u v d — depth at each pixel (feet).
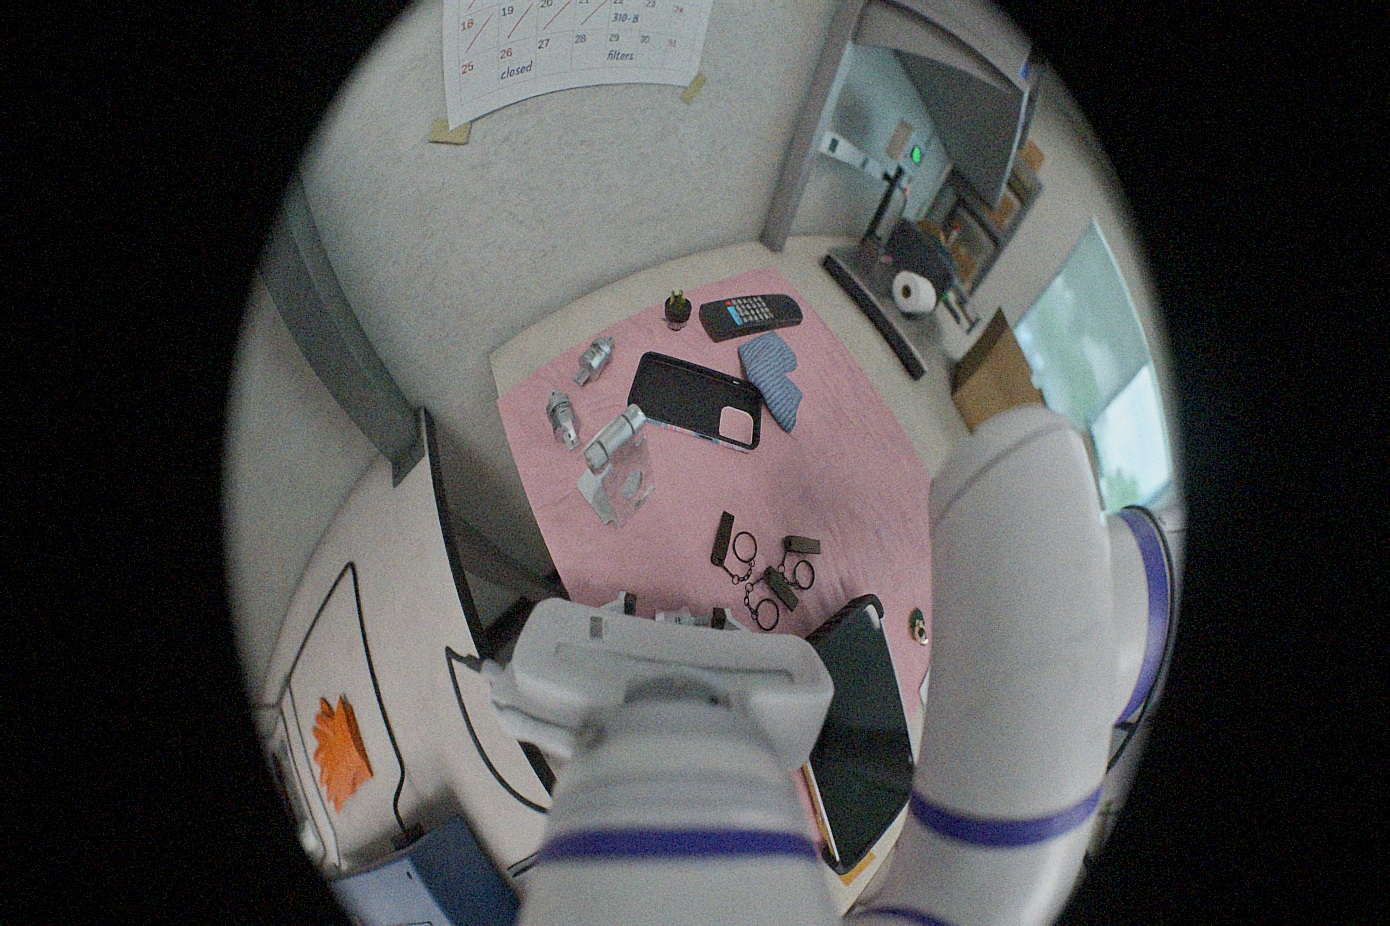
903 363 1.564
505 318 0.943
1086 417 1.990
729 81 0.681
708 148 0.952
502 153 0.465
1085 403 2.052
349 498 0.566
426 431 0.779
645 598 0.799
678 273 1.308
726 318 1.158
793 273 1.561
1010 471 0.191
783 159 1.206
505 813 0.480
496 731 0.568
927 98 0.779
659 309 1.181
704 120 0.815
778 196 1.337
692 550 0.873
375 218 0.225
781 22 0.435
